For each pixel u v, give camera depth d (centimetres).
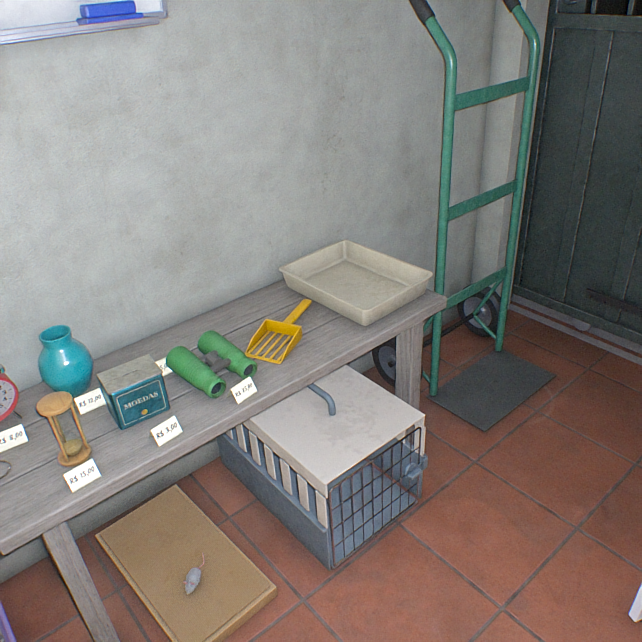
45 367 108.9
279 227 146.4
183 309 136.8
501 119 180.6
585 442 160.5
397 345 145.9
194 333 132.0
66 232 112.1
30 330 114.7
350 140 150.7
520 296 219.8
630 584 123.7
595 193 183.2
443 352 200.5
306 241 154.2
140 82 110.3
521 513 141.5
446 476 153.0
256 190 137.5
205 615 119.6
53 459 100.3
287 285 147.2
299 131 139.1
